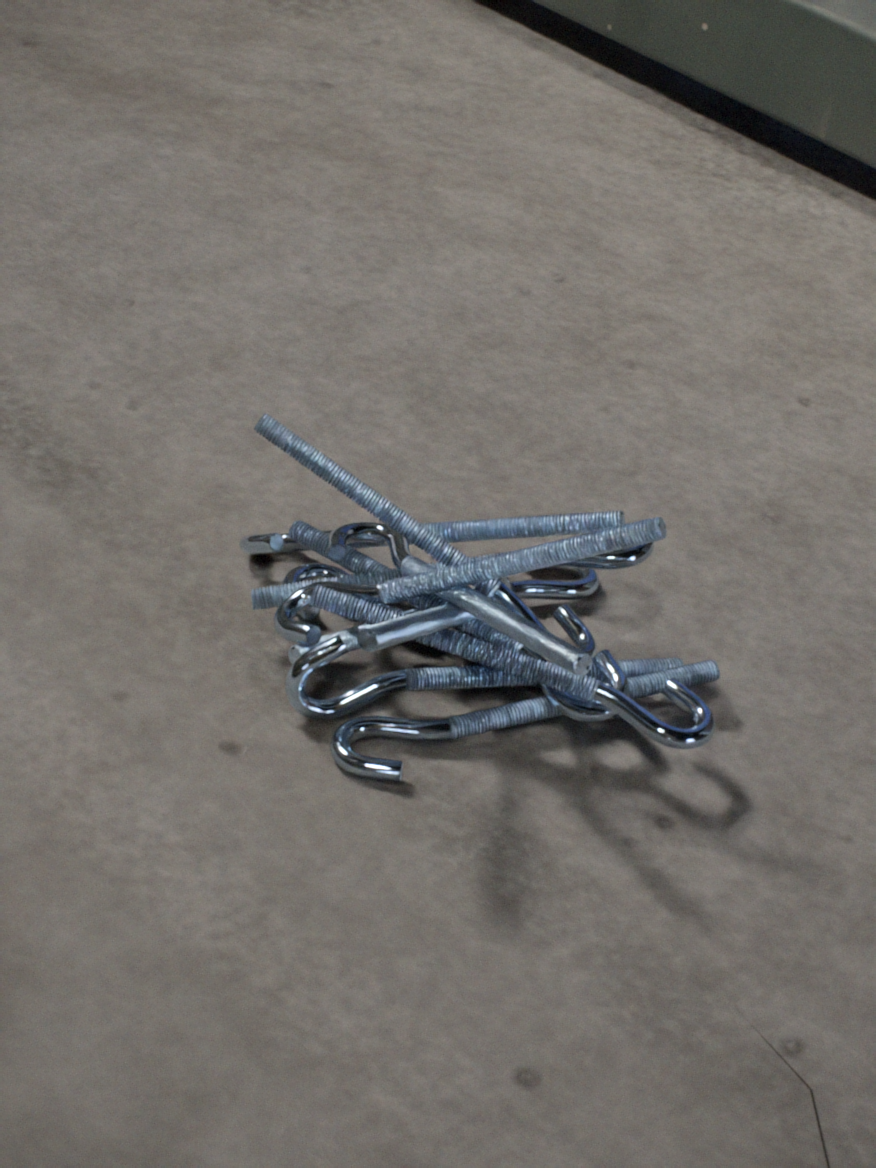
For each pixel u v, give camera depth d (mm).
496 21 840
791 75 750
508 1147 430
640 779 517
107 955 456
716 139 784
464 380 642
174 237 686
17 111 737
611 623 562
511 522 545
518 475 608
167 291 660
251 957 460
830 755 532
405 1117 433
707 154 774
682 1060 453
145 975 453
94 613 541
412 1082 440
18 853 475
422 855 490
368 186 726
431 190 729
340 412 621
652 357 664
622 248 714
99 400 612
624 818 507
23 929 459
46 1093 427
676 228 729
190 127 743
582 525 541
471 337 661
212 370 630
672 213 737
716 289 701
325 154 740
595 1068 448
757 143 785
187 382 624
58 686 518
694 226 732
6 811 485
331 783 504
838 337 687
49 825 483
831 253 728
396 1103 435
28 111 738
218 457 598
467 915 477
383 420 621
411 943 469
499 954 469
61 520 568
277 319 656
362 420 620
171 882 474
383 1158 425
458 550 531
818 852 505
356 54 803
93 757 501
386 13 833
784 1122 443
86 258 670
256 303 661
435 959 466
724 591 578
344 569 566
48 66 766
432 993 459
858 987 474
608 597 570
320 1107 432
